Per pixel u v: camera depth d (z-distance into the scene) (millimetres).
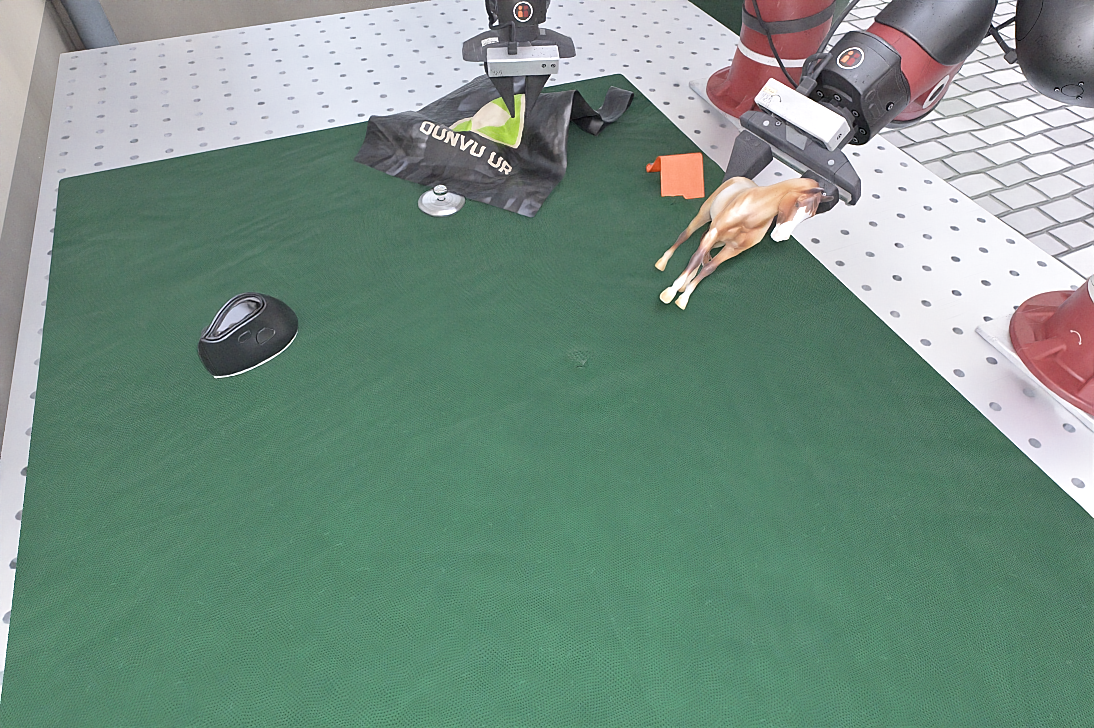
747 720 504
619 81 1191
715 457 661
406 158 994
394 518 612
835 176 626
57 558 582
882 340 771
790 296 819
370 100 1134
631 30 1340
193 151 1021
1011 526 614
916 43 614
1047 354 725
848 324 788
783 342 767
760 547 598
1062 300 793
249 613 552
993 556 594
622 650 536
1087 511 627
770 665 530
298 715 502
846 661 533
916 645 542
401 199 943
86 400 698
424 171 985
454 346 756
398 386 716
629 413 696
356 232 892
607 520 613
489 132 1008
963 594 571
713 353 754
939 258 874
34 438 665
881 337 775
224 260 850
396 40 1294
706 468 652
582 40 1306
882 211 941
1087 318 693
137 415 686
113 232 885
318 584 569
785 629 549
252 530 602
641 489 636
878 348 763
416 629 545
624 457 659
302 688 514
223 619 549
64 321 773
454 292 816
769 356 752
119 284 817
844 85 619
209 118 1087
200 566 579
